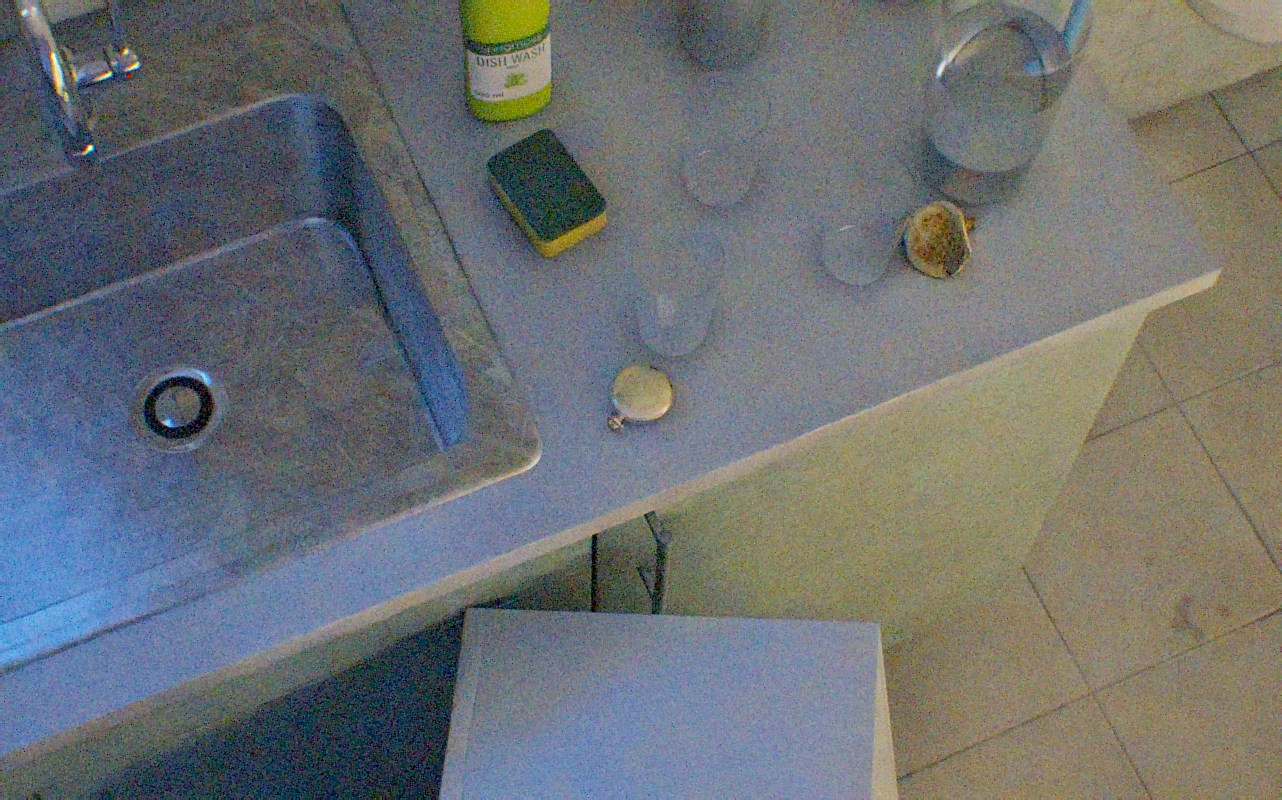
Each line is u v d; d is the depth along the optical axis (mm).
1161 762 2453
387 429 1814
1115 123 1781
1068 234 1727
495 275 1693
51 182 1729
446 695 1880
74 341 1846
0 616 1724
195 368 1835
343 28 1799
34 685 1520
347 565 1571
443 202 1724
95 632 1537
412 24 1808
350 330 1859
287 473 1792
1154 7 2626
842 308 1688
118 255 1843
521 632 1700
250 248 1896
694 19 1752
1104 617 2537
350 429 1813
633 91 1782
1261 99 2904
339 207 1887
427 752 1994
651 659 1672
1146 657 2514
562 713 1661
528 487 1606
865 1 1834
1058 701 2485
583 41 1805
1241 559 2578
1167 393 2683
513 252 1703
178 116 1753
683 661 1667
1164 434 2656
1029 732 2466
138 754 1685
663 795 1617
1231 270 2773
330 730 1828
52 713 1511
